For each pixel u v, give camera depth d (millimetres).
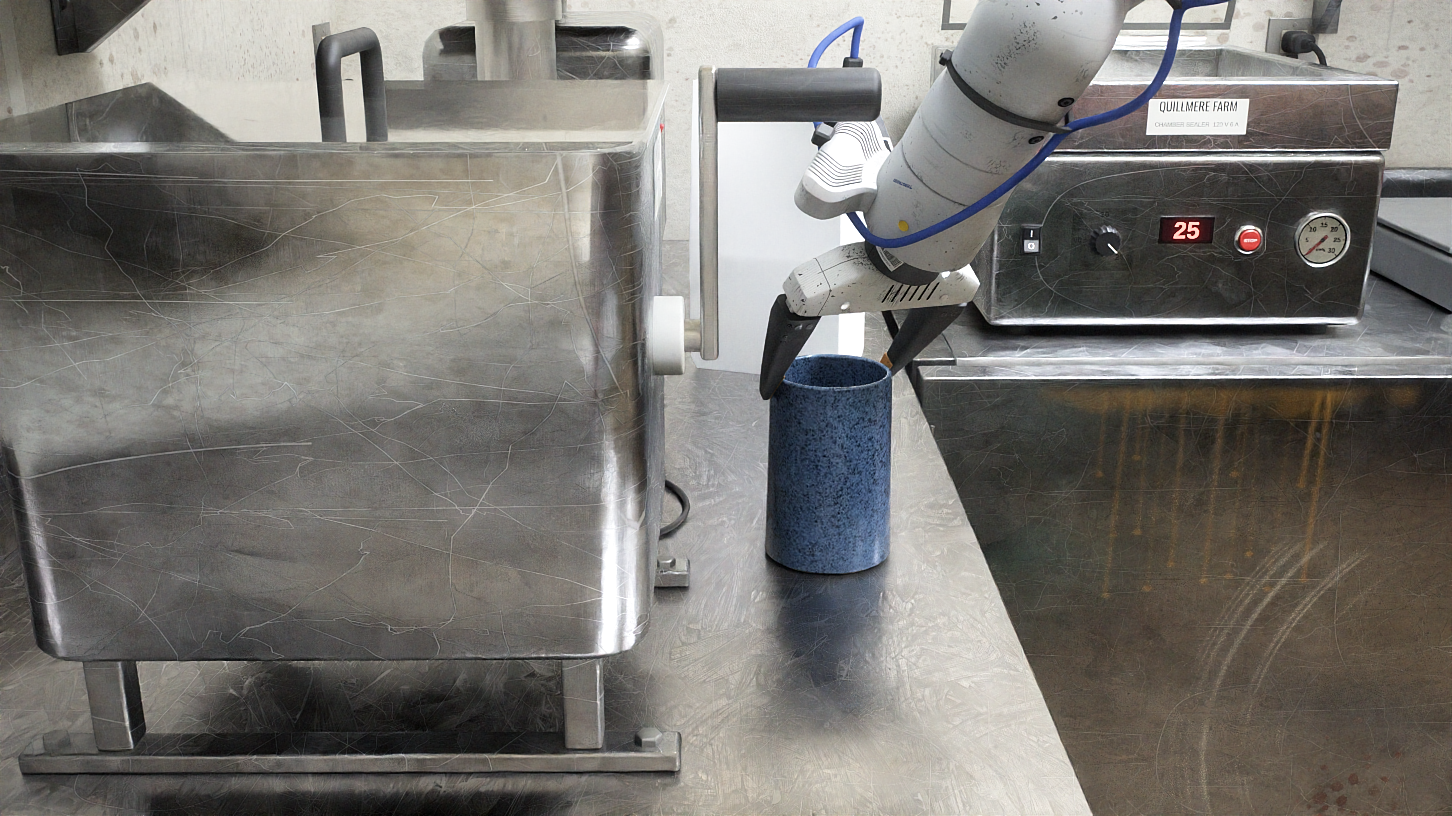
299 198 630
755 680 829
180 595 690
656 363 775
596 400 661
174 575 687
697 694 814
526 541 682
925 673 837
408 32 1948
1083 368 1437
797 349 905
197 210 631
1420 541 1468
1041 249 1482
